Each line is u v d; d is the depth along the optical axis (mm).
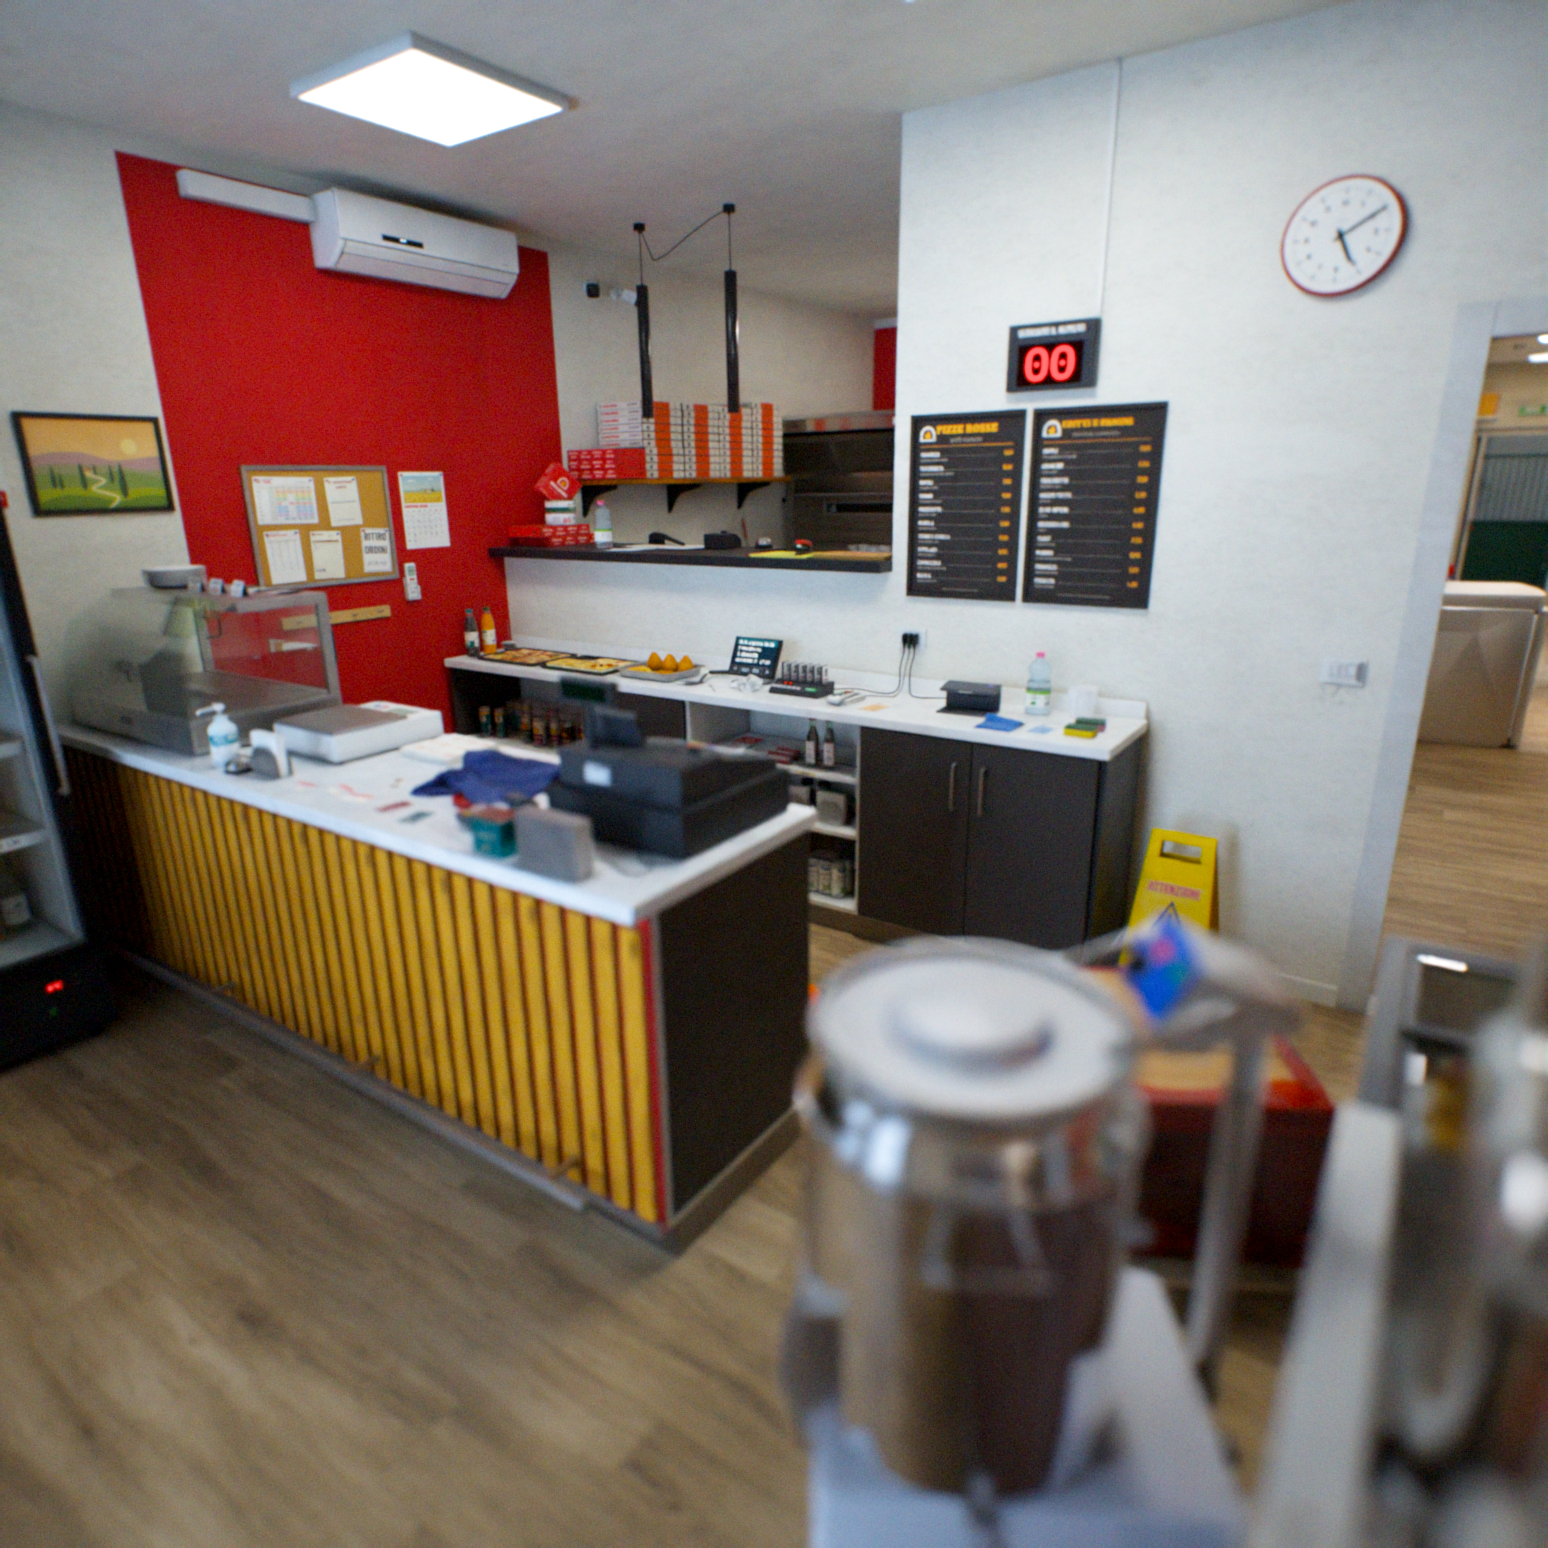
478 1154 2284
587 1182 2291
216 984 3185
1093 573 3329
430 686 4751
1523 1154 647
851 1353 1121
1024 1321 1030
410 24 2625
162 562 3679
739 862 2166
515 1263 2224
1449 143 2546
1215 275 2917
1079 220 3090
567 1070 2195
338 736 2855
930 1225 1009
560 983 2130
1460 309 2607
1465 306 2599
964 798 3309
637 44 2767
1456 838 4695
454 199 4233
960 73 3002
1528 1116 682
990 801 3256
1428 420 2714
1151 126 2916
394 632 4542
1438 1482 763
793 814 2387
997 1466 1088
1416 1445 778
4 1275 2214
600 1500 1702
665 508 5951
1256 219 2825
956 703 3532
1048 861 3191
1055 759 3090
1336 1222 1041
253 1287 2169
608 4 2533
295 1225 2350
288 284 3903
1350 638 2950
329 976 2747
